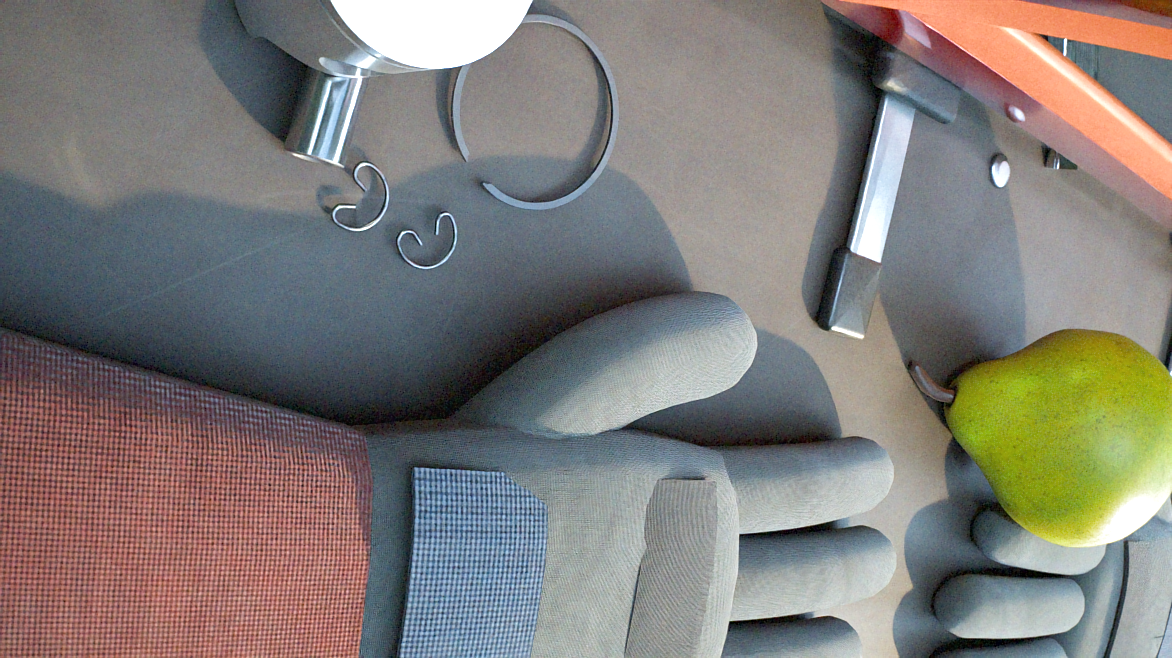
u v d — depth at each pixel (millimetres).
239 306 200
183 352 195
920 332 321
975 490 355
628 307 238
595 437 225
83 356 165
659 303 240
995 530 343
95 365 164
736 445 282
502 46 223
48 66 171
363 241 212
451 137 220
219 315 198
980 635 343
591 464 221
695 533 236
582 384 221
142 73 181
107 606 161
